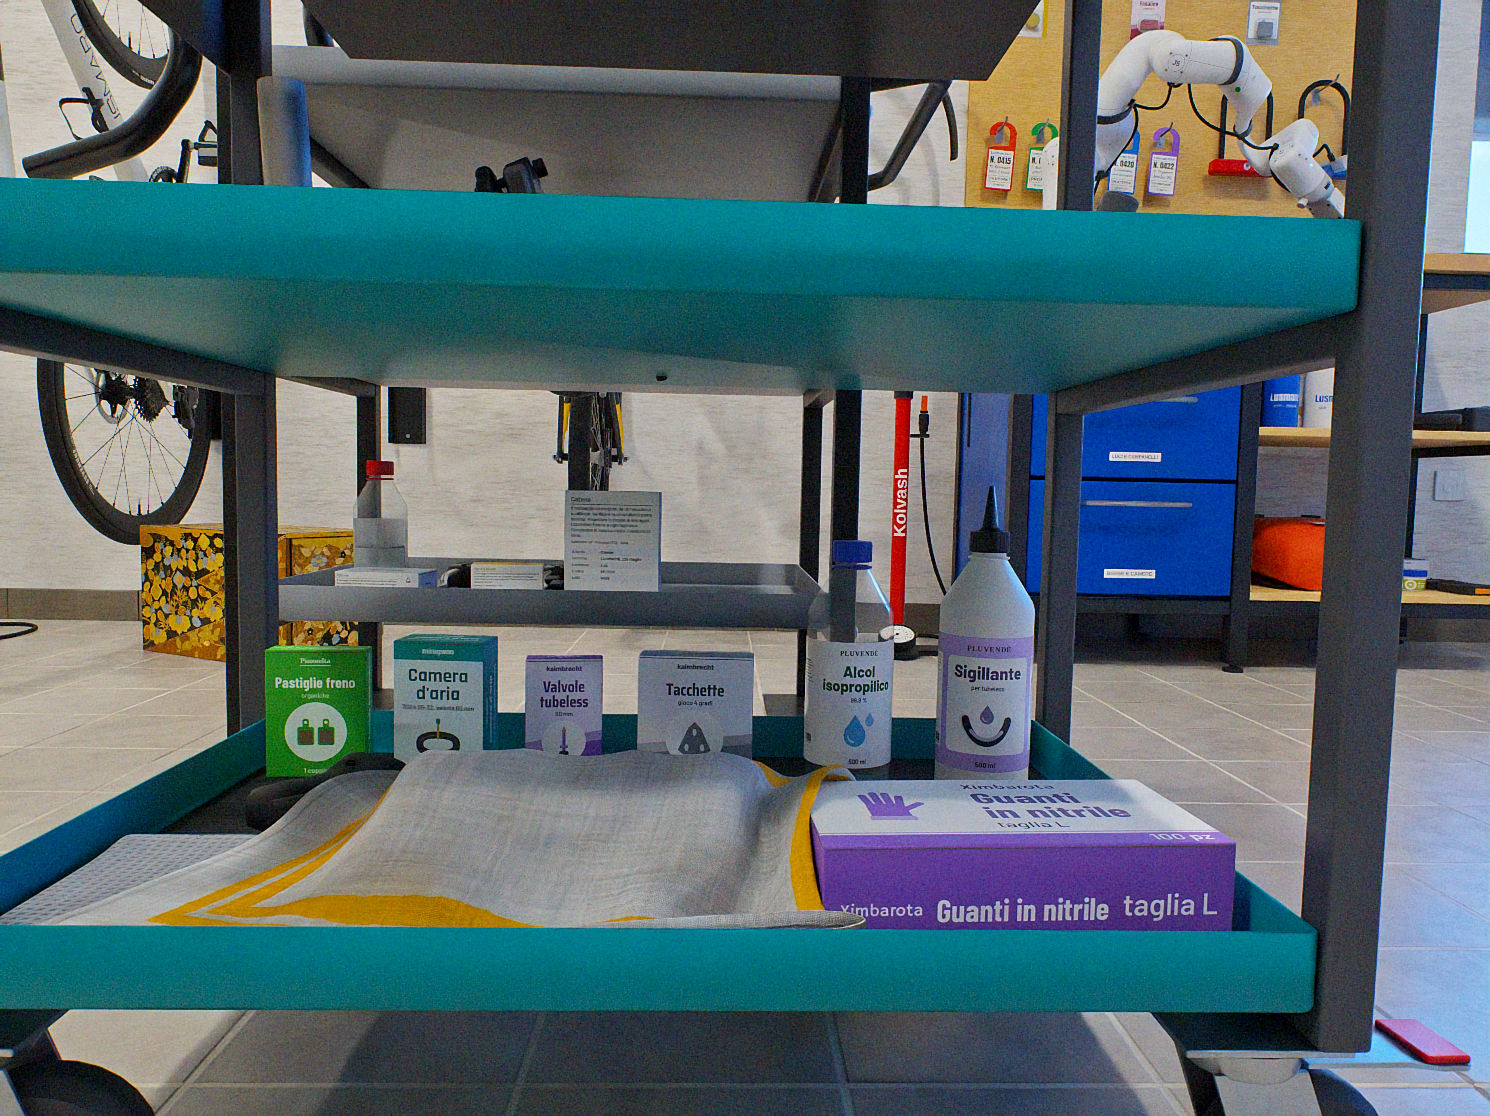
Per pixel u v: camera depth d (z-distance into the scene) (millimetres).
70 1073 507
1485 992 833
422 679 813
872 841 525
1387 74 457
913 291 459
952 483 2799
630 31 803
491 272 451
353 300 497
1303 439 2407
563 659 835
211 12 815
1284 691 2095
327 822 663
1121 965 485
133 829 673
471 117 1054
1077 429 890
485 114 1045
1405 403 468
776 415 2769
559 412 2425
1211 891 536
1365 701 477
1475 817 1291
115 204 444
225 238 446
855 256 456
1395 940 927
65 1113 498
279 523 2744
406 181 1287
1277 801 1341
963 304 473
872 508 2796
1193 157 2745
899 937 480
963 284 459
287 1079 678
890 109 2720
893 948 480
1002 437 2342
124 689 1880
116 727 1600
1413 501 2785
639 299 478
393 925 511
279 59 971
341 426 2731
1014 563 2264
